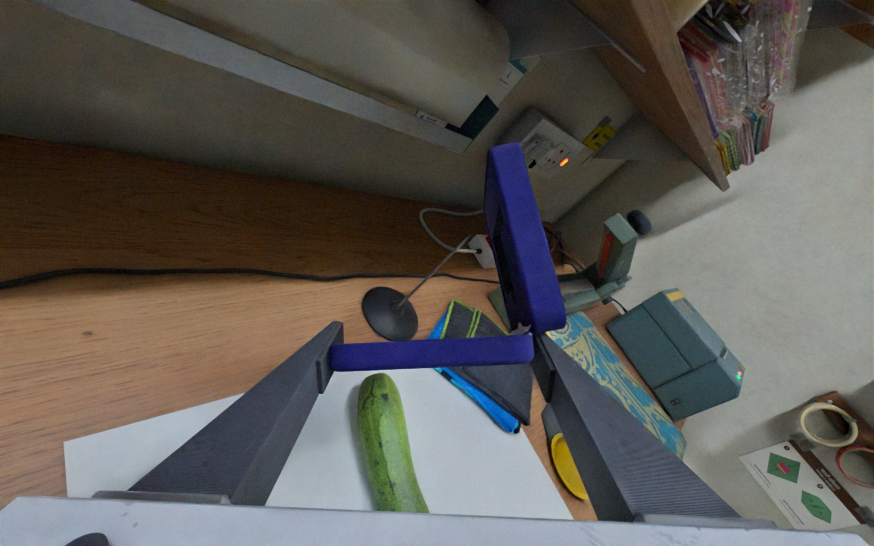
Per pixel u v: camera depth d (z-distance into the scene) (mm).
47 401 240
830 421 886
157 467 89
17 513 55
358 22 298
